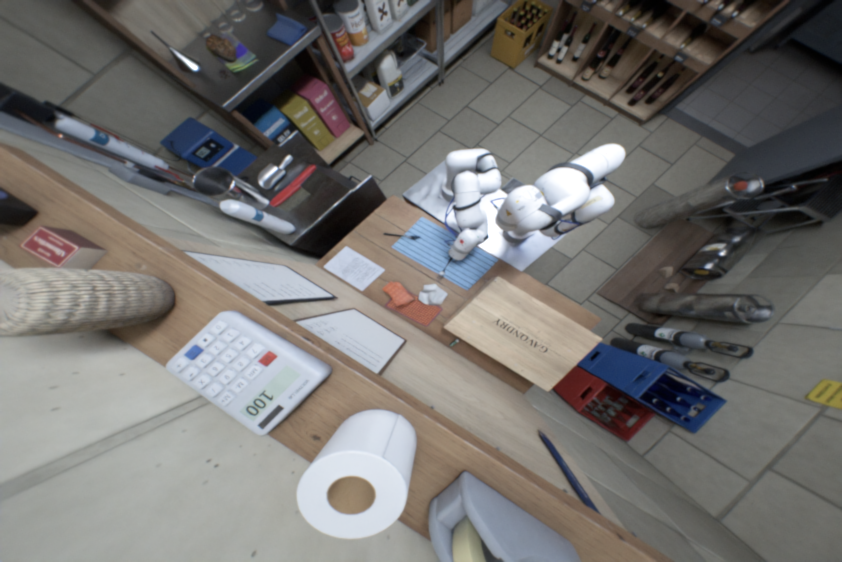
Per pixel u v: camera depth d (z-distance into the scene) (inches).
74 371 6.52
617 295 65.20
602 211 18.90
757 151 60.87
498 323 28.43
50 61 31.26
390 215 33.84
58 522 4.26
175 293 8.03
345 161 69.61
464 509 6.72
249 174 32.16
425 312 32.86
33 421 5.24
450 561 5.95
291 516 6.22
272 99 52.97
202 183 26.96
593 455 26.20
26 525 4.06
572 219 21.54
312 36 38.82
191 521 5.16
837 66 70.11
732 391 39.81
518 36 62.04
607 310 66.40
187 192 31.88
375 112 61.56
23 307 5.21
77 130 24.29
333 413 7.75
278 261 25.02
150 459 5.71
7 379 5.62
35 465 4.72
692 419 40.27
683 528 21.11
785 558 25.07
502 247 37.08
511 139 69.56
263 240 32.62
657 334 55.55
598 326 66.11
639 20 51.72
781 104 69.54
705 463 35.29
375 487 5.65
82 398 6.08
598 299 66.59
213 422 7.28
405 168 69.23
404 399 7.95
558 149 69.24
